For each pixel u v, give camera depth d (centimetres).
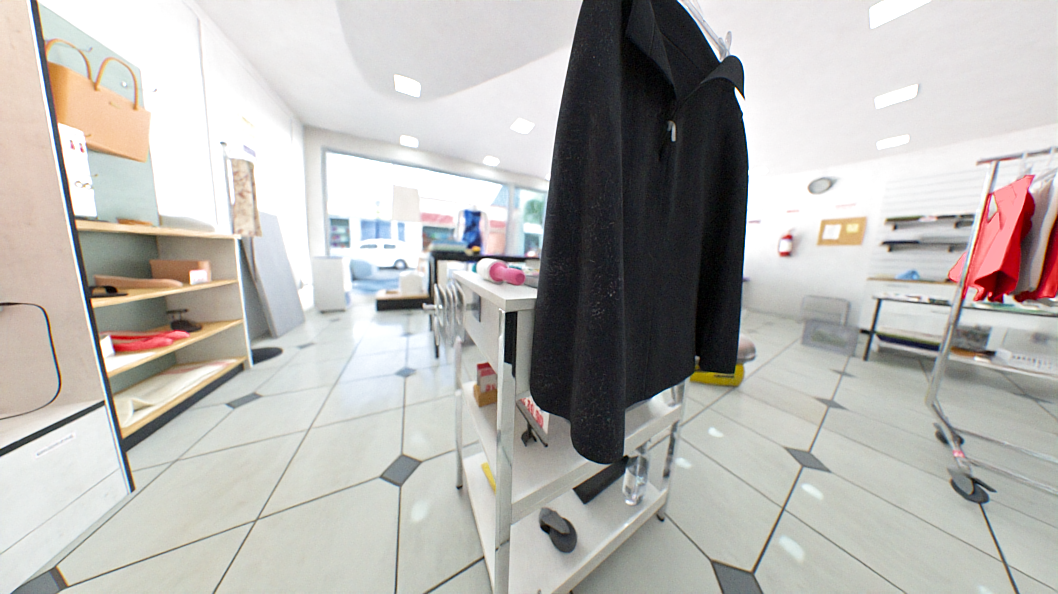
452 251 169.1
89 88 78.5
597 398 21.9
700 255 41.2
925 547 60.5
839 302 318.4
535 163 387.6
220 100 154.9
